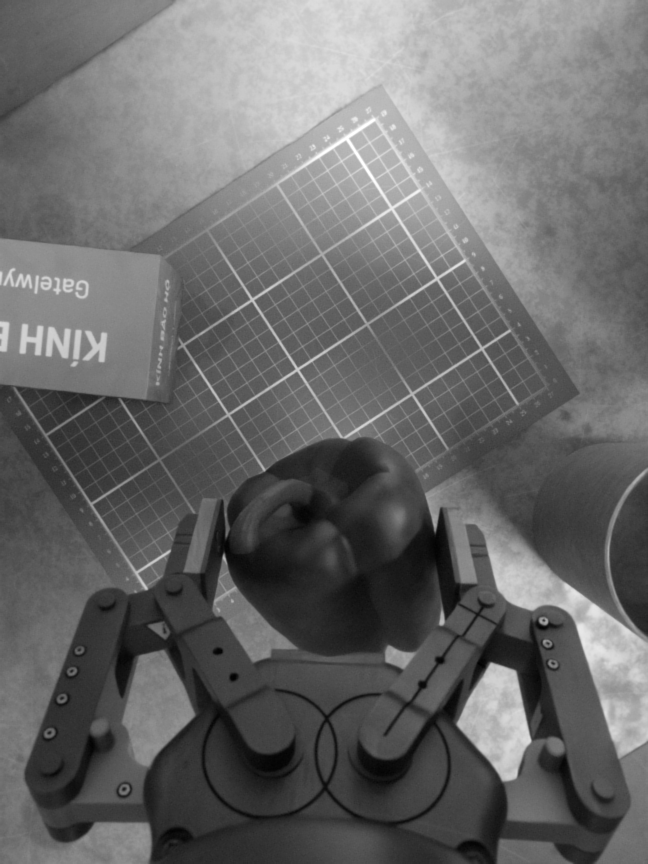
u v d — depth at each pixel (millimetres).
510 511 405
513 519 405
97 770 158
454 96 399
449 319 400
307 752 156
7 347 342
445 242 399
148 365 342
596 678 407
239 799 147
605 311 402
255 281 400
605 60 398
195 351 402
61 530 407
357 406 402
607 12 397
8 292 341
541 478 404
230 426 403
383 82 399
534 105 399
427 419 402
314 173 398
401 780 152
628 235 400
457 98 399
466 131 400
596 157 399
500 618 189
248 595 225
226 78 400
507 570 406
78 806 153
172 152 401
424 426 402
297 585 214
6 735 411
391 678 173
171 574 200
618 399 403
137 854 412
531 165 400
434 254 399
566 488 362
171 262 400
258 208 399
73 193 402
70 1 351
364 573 221
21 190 403
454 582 202
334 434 402
